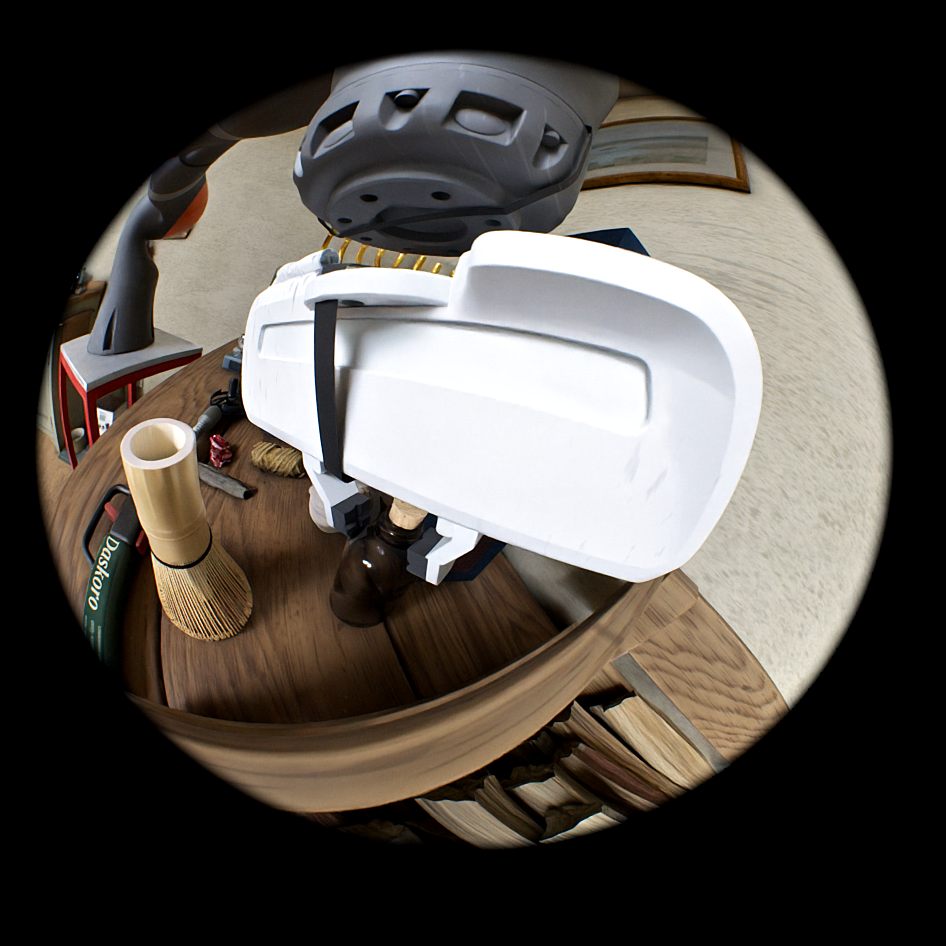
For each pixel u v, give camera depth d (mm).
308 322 73
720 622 58
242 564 114
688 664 60
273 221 572
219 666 51
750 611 77
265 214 526
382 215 59
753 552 95
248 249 598
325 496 108
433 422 62
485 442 58
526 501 58
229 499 146
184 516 51
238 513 142
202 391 220
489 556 191
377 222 61
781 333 82
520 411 53
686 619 73
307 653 92
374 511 197
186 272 471
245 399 106
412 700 92
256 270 683
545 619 194
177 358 330
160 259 315
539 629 181
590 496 51
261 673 65
